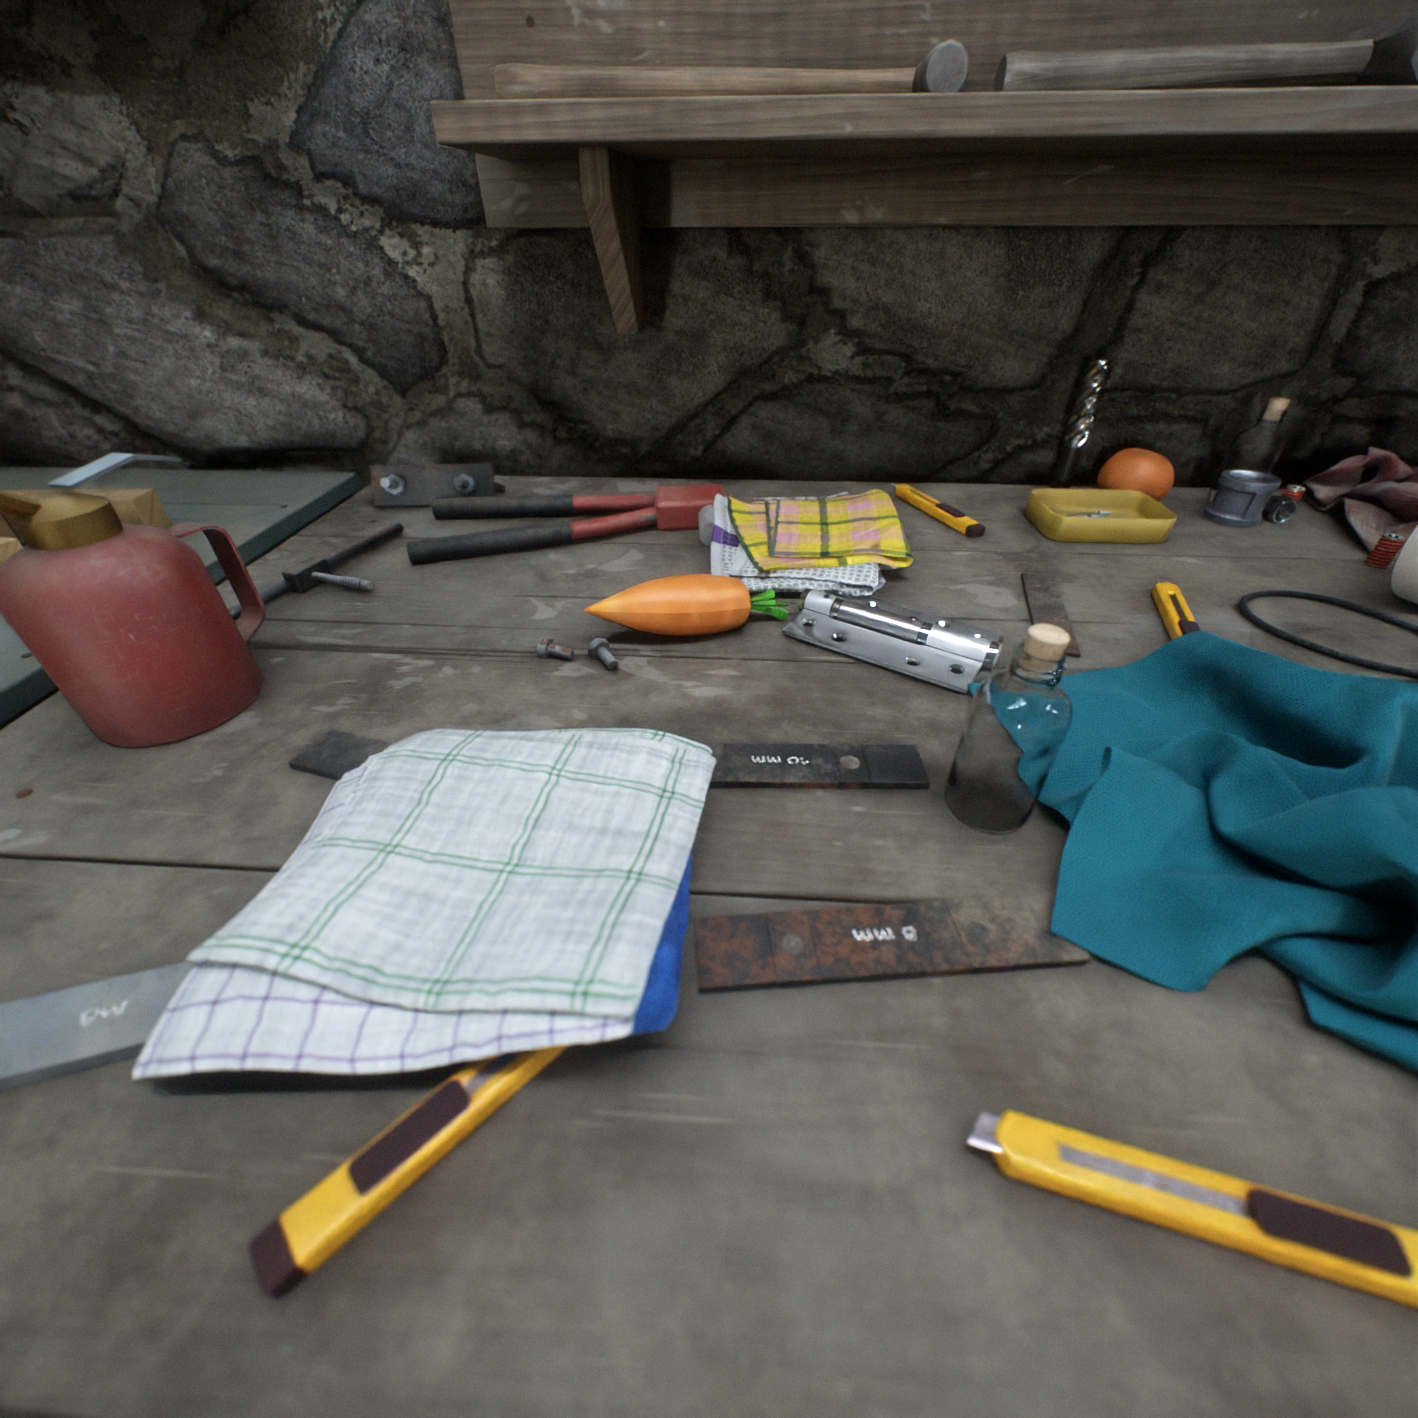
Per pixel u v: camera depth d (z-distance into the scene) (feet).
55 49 1.840
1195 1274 0.571
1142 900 0.879
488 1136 0.659
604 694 1.279
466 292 2.119
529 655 1.395
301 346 2.277
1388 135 1.338
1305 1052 0.723
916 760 1.094
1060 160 1.729
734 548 1.760
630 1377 0.521
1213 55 1.390
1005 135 1.342
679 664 1.365
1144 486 1.998
